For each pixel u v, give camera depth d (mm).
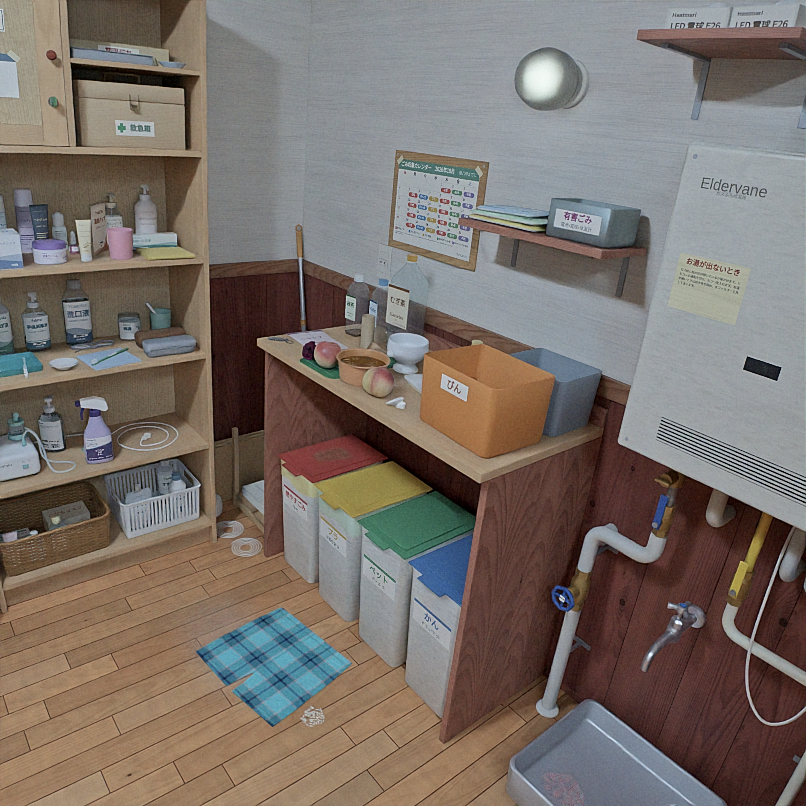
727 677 1488
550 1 1521
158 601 2116
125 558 2243
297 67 2311
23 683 1753
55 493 2248
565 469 1580
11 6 1461
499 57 1672
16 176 1854
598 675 1800
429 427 1541
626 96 1424
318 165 2405
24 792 1463
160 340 2073
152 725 1678
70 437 2212
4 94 1519
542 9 1543
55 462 2050
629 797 1564
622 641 1712
